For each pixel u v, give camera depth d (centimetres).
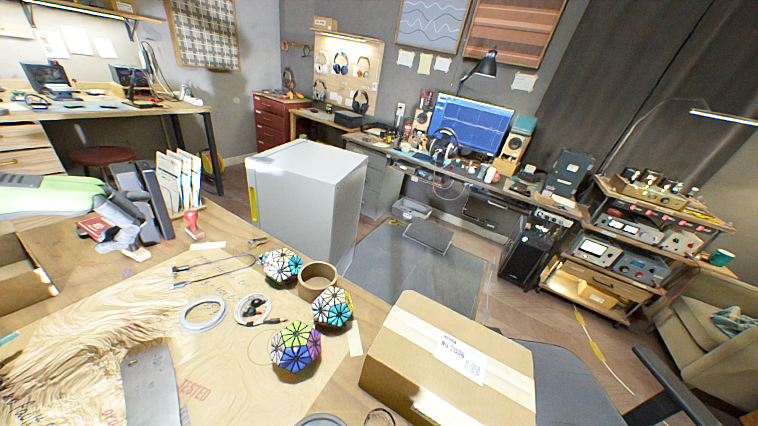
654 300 184.5
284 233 130.4
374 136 227.3
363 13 233.2
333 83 273.1
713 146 156.8
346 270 181.2
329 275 60.3
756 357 118.5
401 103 247.5
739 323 139.7
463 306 175.1
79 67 171.6
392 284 180.8
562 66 180.0
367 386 40.9
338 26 249.2
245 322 47.7
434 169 191.5
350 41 246.1
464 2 190.0
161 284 52.0
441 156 196.7
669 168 173.0
